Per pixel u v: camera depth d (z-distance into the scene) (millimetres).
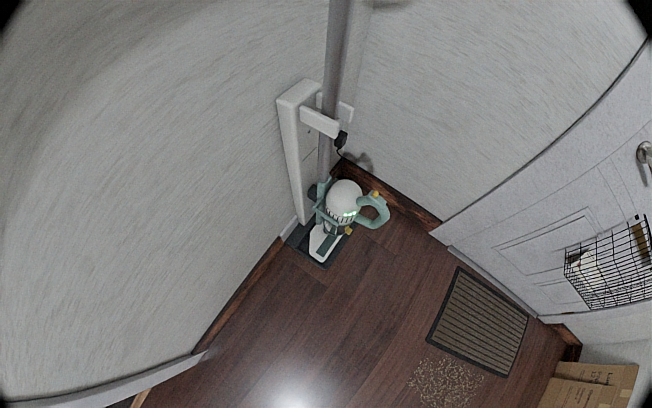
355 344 799
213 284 532
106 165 143
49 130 67
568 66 165
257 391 696
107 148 135
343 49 221
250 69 244
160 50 126
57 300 112
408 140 658
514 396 640
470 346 782
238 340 776
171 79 159
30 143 52
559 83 208
